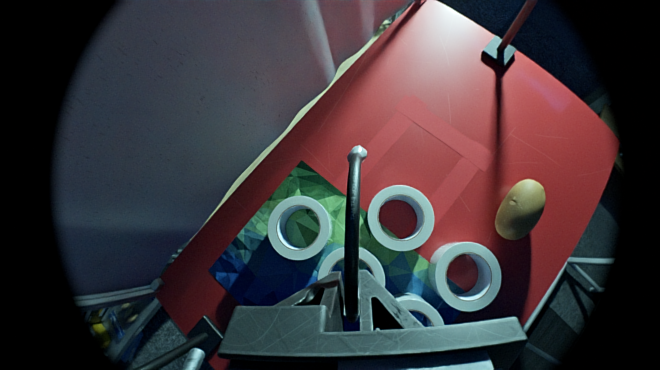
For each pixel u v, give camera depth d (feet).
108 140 0.811
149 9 0.634
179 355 1.209
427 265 1.481
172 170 1.177
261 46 1.117
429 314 1.282
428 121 1.662
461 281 1.443
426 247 1.505
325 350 0.211
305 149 1.713
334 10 1.344
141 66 0.737
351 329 1.451
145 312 3.142
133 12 0.600
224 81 1.066
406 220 1.549
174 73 0.854
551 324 3.688
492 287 1.274
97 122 0.736
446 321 1.404
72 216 0.812
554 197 1.475
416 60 1.765
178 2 0.692
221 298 1.567
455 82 1.700
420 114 1.677
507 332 0.198
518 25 1.402
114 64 0.658
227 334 0.233
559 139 1.543
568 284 3.785
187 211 1.451
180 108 0.979
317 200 1.630
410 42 1.801
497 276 1.283
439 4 1.850
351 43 1.690
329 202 1.619
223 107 1.171
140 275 1.461
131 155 0.933
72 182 0.757
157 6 0.648
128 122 0.838
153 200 1.170
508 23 4.905
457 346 0.197
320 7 1.212
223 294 1.571
